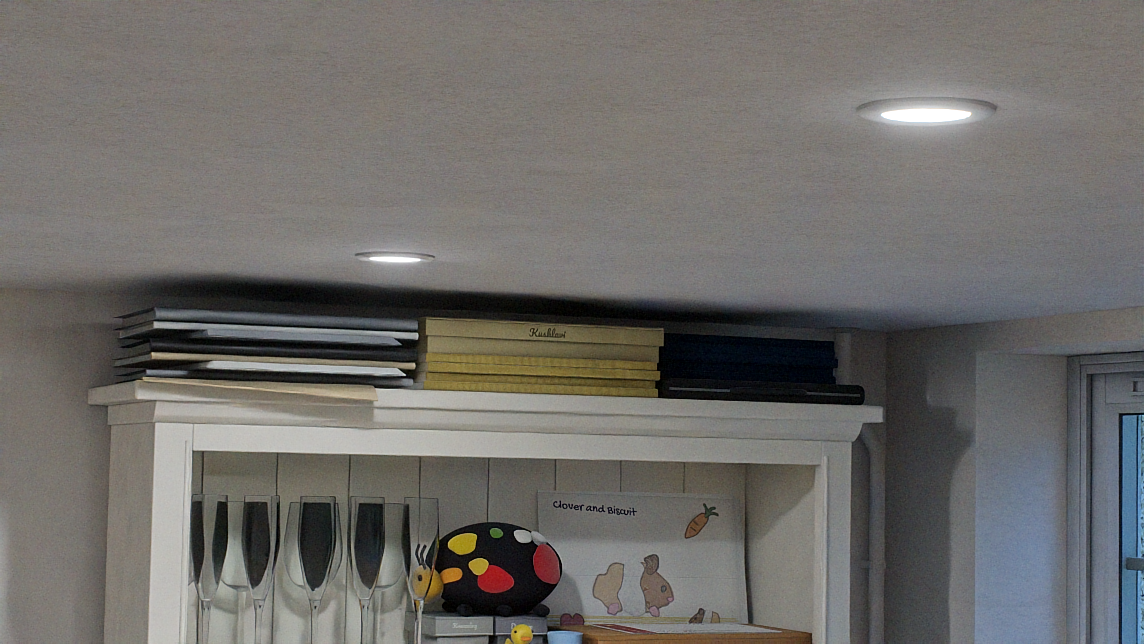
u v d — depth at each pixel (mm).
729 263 2204
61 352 2723
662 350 2770
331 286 2581
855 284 2415
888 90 1203
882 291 2498
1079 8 985
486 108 1290
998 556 2963
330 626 2807
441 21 1042
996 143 1385
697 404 2704
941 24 1026
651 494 2991
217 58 1148
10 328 2700
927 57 1107
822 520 2800
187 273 2444
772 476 2982
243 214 1859
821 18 1018
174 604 2467
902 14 1006
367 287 2585
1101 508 2956
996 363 2980
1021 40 1060
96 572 2724
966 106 1228
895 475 3151
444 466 2881
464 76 1186
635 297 2653
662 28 1048
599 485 2966
